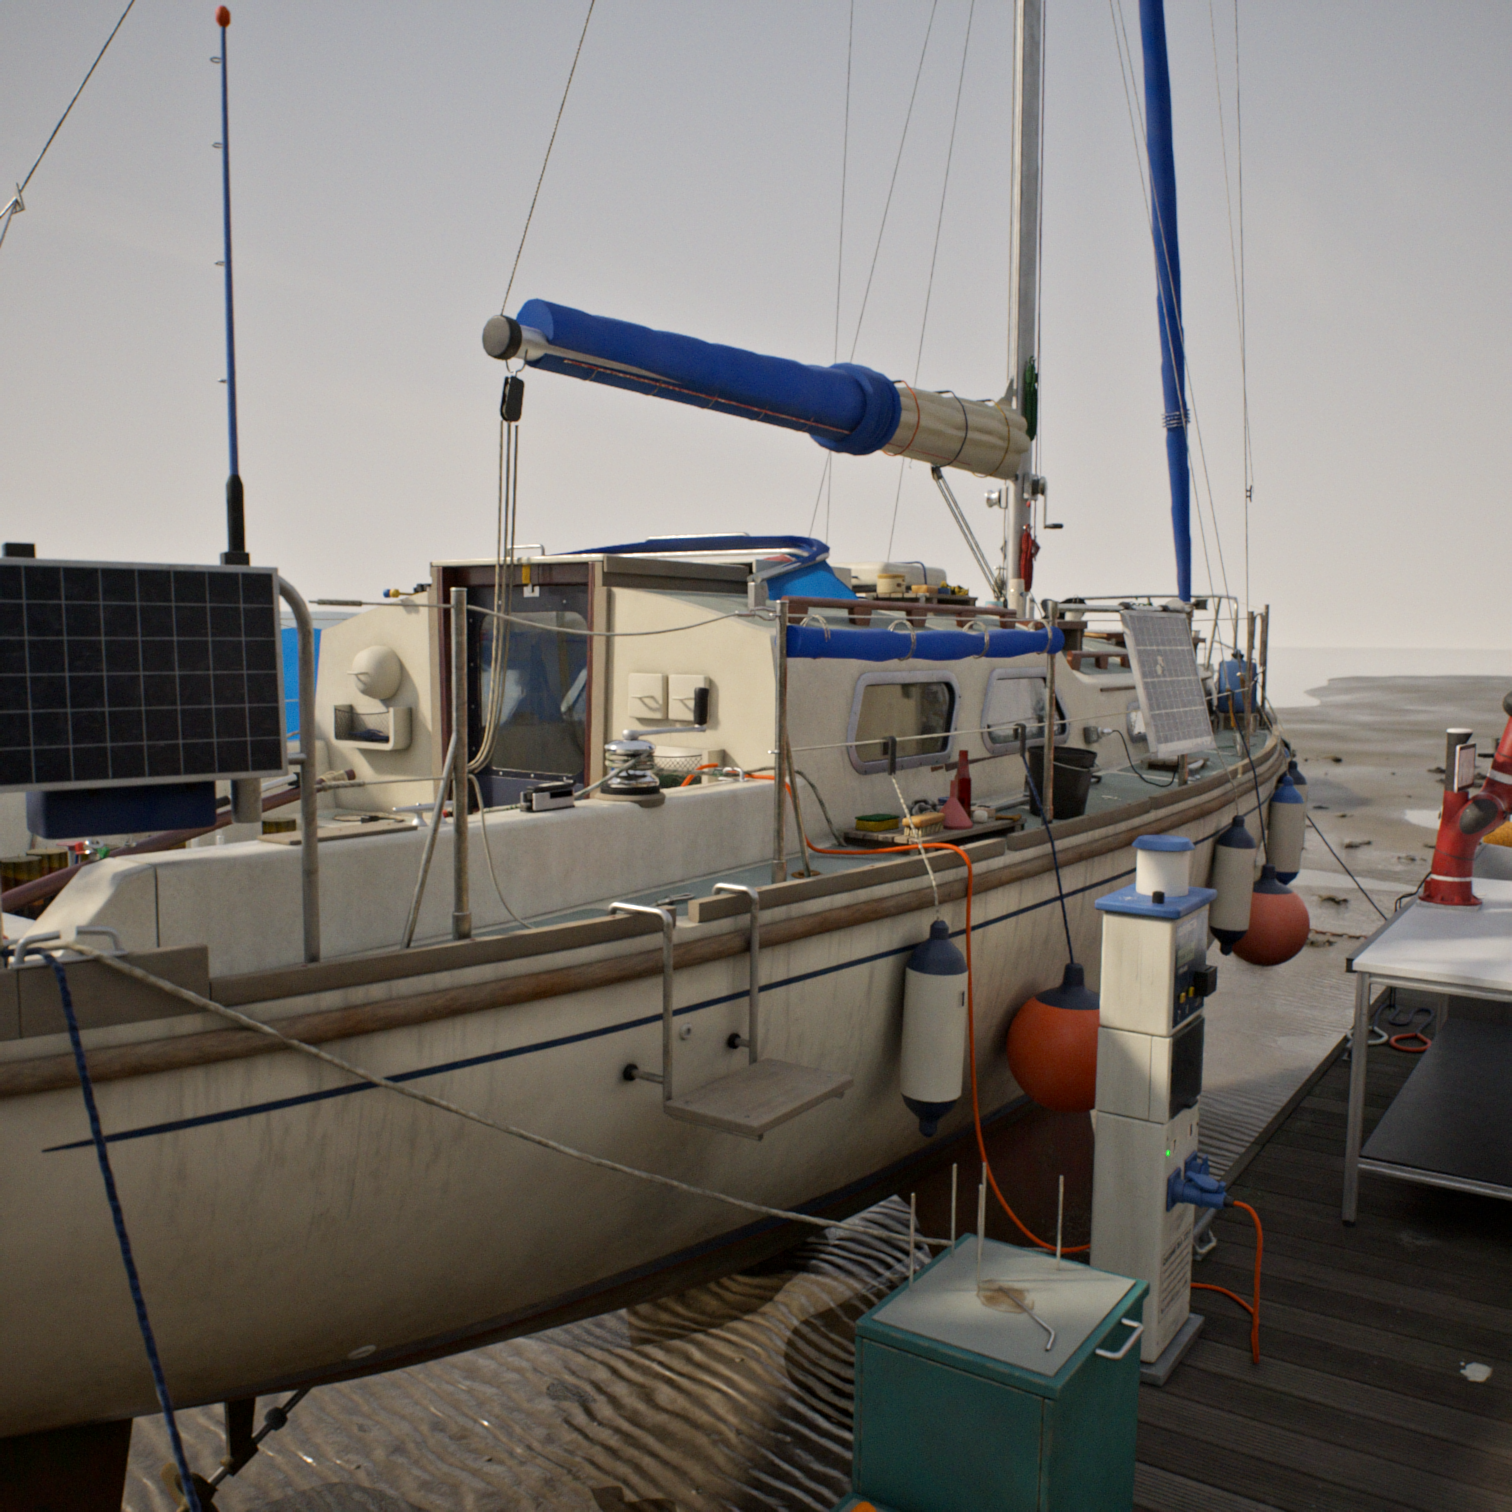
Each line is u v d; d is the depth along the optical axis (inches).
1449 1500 105.42
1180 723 170.25
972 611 182.40
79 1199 74.89
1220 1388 122.34
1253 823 218.19
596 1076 98.93
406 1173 89.74
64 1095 73.13
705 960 104.33
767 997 111.64
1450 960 154.68
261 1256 84.90
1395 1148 157.21
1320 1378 123.81
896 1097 132.87
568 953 95.41
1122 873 162.99
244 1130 80.42
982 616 201.69
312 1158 84.17
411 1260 94.62
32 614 72.28
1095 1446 87.49
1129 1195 124.21
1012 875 138.01
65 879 112.15
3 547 71.86
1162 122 321.87
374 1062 85.67
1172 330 336.84
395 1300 97.15
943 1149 157.75
